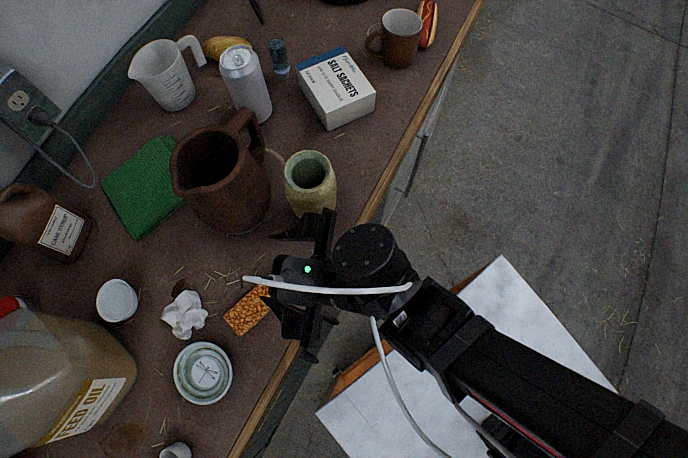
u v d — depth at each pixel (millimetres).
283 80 739
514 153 1698
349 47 768
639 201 1617
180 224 640
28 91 509
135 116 719
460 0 823
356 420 521
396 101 720
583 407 202
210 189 466
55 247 553
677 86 1864
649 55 1942
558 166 1677
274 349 571
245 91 602
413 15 683
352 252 349
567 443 192
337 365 1398
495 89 1822
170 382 552
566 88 1835
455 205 1613
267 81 739
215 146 548
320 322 470
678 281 1482
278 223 639
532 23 1998
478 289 584
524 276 1507
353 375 1187
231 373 537
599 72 1882
